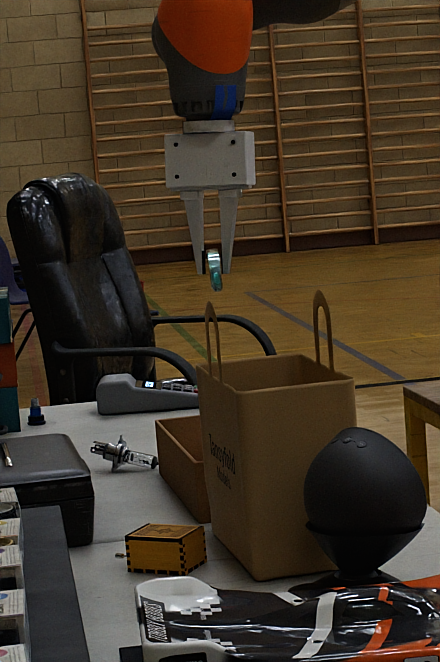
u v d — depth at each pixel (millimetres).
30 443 1802
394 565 1481
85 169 14222
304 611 1165
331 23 14397
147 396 2411
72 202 3810
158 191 14342
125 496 1860
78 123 14166
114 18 14105
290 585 1444
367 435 1372
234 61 2071
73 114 14150
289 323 9258
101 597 1452
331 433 1456
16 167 14130
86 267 3909
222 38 2053
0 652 947
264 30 14209
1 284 7396
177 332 9250
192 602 1225
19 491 1617
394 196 14557
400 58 14528
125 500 1839
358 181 14489
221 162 2098
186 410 2409
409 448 2510
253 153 2118
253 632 1153
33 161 14146
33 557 1327
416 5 14386
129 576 1516
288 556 1463
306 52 14394
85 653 1064
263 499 1448
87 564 1570
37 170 14161
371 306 9780
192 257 14437
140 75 14198
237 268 13205
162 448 1918
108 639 1326
